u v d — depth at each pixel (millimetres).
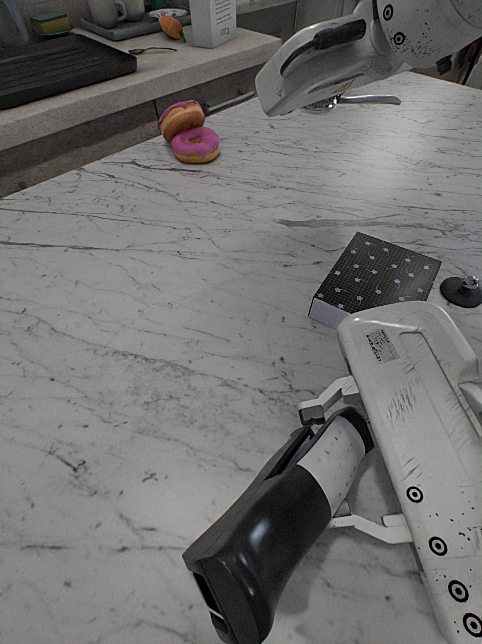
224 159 635
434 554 157
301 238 487
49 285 438
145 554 258
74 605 240
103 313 407
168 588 245
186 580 248
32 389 346
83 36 809
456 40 211
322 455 192
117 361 365
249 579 121
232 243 483
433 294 416
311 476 176
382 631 229
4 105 586
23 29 816
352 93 824
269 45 827
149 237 495
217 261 460
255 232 498
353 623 232
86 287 435
